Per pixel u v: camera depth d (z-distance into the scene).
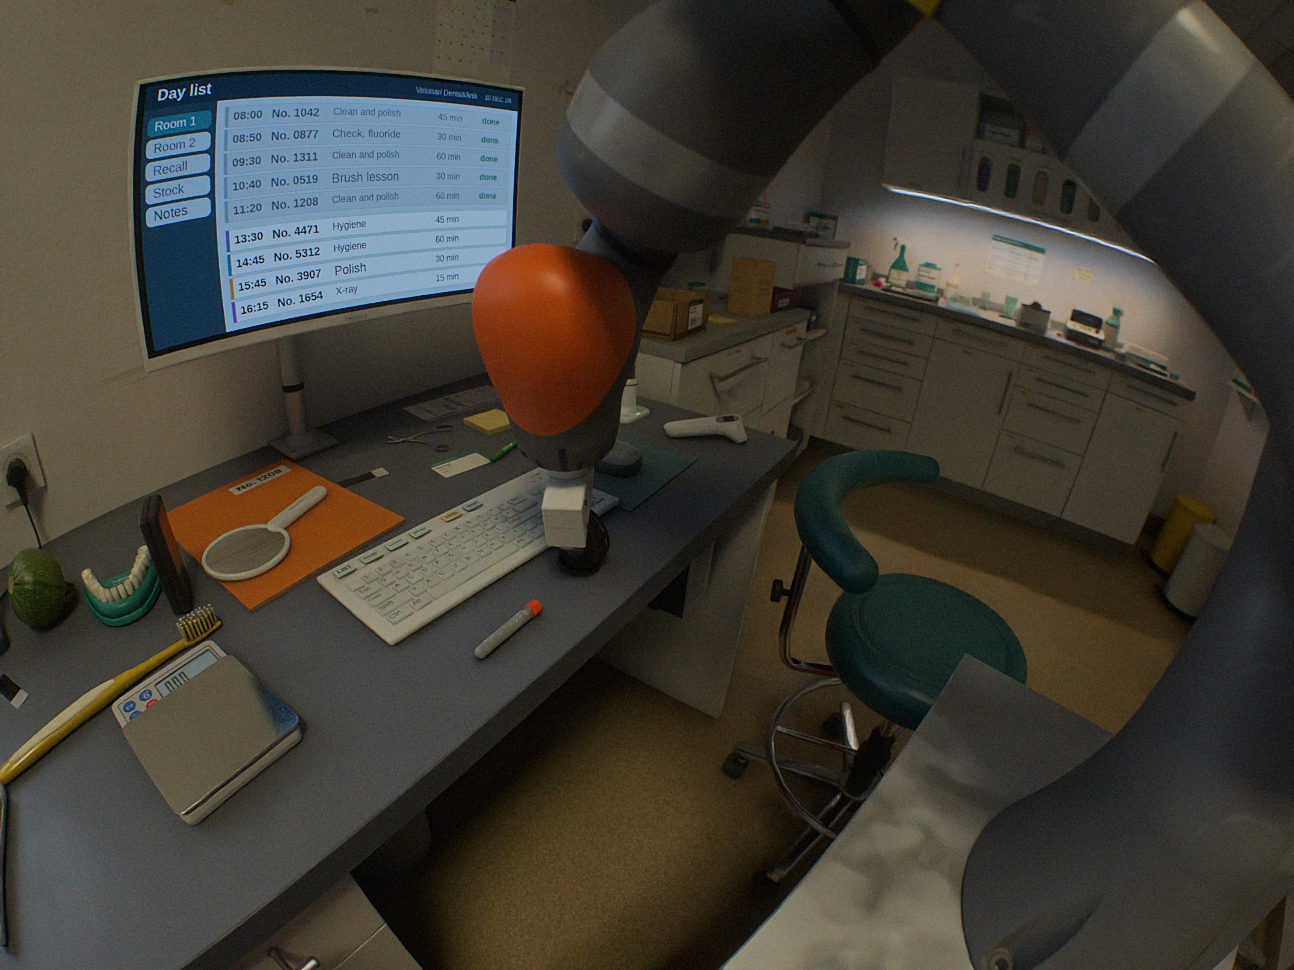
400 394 1.093
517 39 0.969
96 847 0.245
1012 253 2.504
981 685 0.510
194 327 0.486
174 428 0.704
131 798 0.299
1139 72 0.115
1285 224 0.093
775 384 1.770
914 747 0.442
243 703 0.390
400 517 0.700
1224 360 2.011
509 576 0.628
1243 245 0.115
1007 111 2.178
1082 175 0.180
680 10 0.241
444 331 1.136
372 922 0.416
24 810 0.226
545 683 0.515
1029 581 2.050
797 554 2.107
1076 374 2.112
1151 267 2.103
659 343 1.183
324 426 0.949
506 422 0.994
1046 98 0.159
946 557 2.169
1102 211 1.940
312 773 0.374
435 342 1.126
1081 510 2.296
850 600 0.931
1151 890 0.181
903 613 0.915
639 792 1.187
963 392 2.434
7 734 0.277
